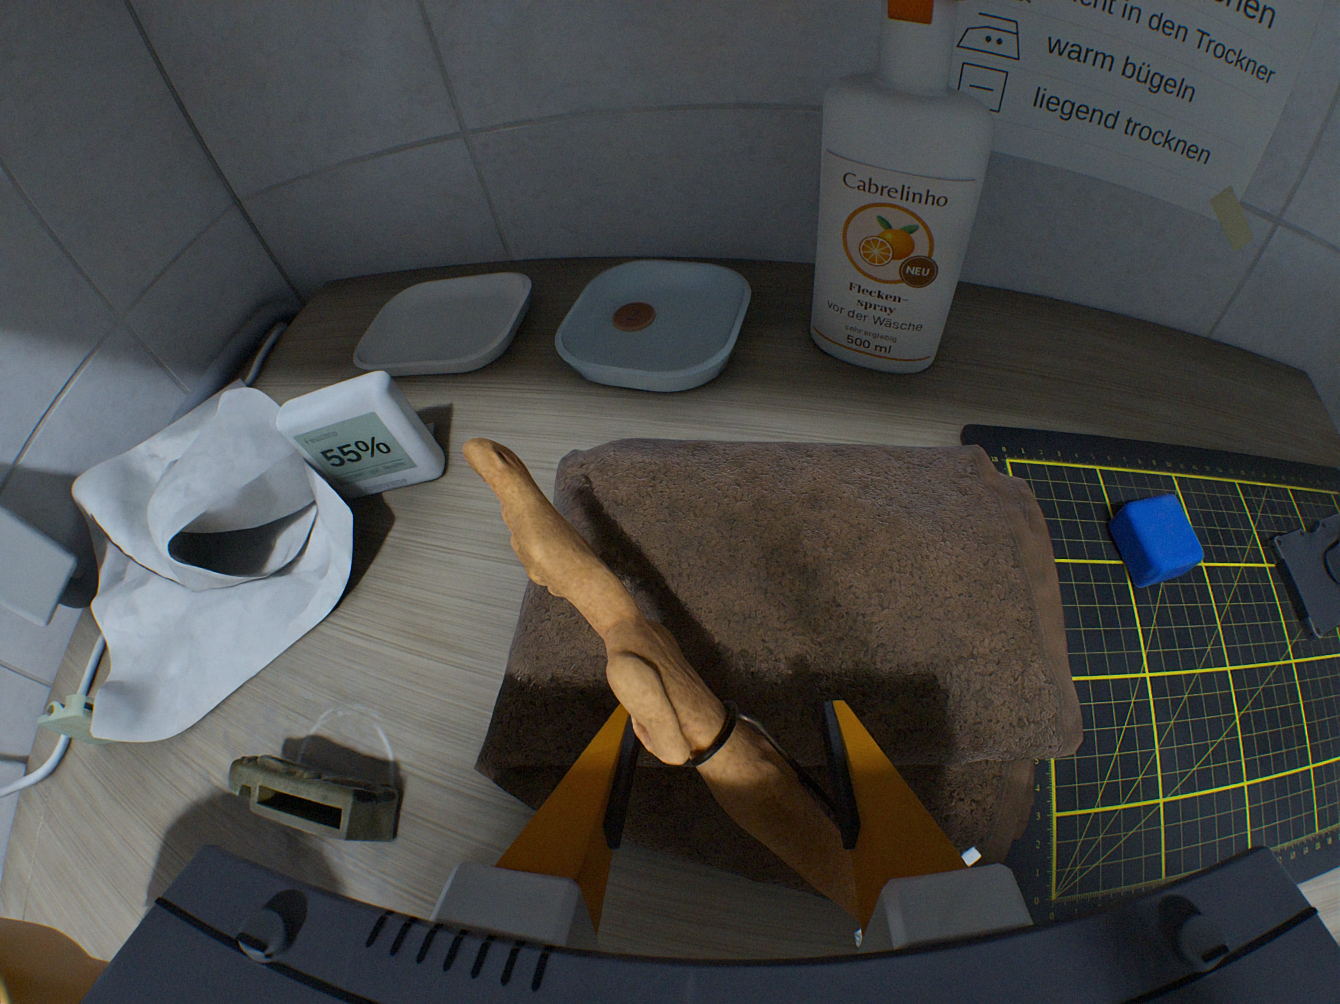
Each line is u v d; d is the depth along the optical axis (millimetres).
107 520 219
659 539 183
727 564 177
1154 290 247
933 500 183
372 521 245
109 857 153
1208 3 104
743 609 168
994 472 191
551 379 280
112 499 228
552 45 220
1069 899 124
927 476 193
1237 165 159
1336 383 222
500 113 259
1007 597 158
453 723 189
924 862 60
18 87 111
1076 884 127
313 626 215
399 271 375
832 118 168
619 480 195
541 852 67
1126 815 134
